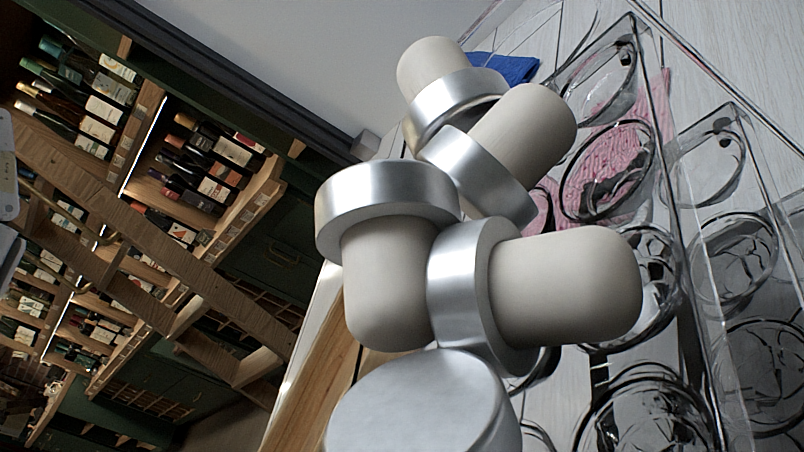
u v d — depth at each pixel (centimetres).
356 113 102.6
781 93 36.1
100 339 357.4
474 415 13.6
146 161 221.1
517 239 17.1
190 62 95.8
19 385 601.3
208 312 266.2
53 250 171.3
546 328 15.7
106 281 167.5
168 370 329.2
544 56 66.4
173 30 95.0
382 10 84.8
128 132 186.0
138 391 385.5
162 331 179.5
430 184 17.9
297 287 221.8
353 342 69.5
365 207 17.3
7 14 174.9
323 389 68.3
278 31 91.9
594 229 15.7
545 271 15.5
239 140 183.3
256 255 209.0
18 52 201.0
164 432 425.4
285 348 158.7
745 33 41.3
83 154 208.9
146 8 93.8
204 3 90.7
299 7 87.5
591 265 14.9
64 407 397.6
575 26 63.6
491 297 16.2
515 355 16.9
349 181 17.8
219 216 221.1
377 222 17.8
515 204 20.2
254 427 316.2
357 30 88.6
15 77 206.4
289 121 102.0
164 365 323.7
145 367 333.2
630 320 15.3
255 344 283.8
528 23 74.9
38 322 349.5
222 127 180.6
